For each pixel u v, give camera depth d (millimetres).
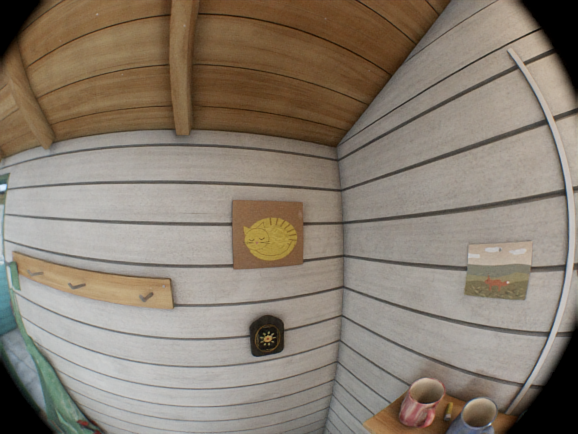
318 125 568
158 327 394
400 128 387
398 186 412
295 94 448
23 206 197
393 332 370
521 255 105
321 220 612
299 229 569
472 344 152
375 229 491
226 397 412
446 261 271
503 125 128
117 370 290
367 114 499
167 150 468
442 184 290
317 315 568
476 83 155
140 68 268
